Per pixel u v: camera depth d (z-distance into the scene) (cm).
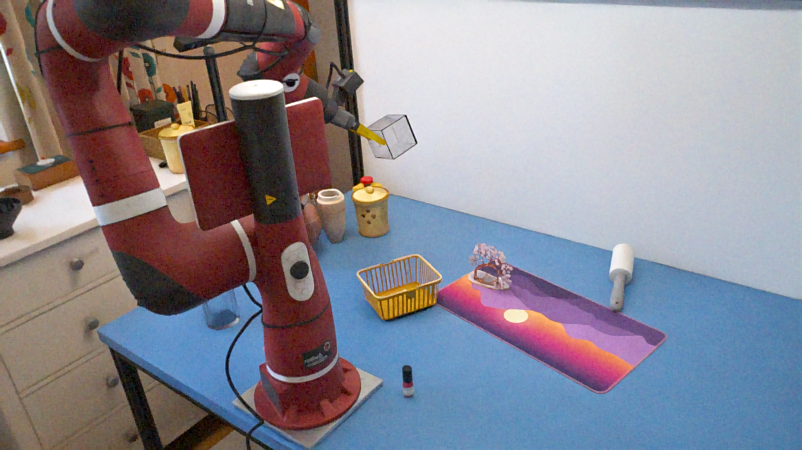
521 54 159.5
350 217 194.5
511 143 172.2
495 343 135.8
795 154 131.6
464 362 130.9
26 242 154.2
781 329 134.3
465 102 175.7
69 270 163.8
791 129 130.1
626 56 144.1
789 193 135.4
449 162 188.0
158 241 99.0
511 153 173.5
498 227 182.8
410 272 156.2
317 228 169.0
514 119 168.5
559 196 169.9
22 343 158.6
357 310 149.9
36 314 159.6
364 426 116.7
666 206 153.0
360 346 137.7
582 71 151.8
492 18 160.3
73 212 168.4
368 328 143.4
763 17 125.1
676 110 142.3
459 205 192.5
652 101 144.7
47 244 156.1
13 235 158.1
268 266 106.8
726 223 146.0
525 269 161.6
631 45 142.4
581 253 167.0
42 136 197.8
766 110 131.5
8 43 185.2
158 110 208.4
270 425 116.8
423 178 196.9
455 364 130.5
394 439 113.4
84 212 167.9
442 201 196.1
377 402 122.0
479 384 124.8
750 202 140.9
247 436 114.5
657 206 154.4
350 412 119.2
